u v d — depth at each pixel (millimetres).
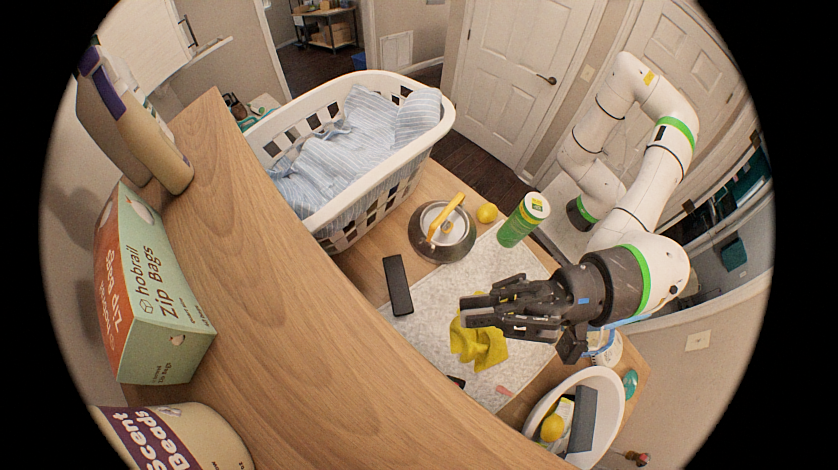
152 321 60
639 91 264
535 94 1305
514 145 1790
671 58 334
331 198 497
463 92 1787
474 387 419
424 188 660
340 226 391
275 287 135
